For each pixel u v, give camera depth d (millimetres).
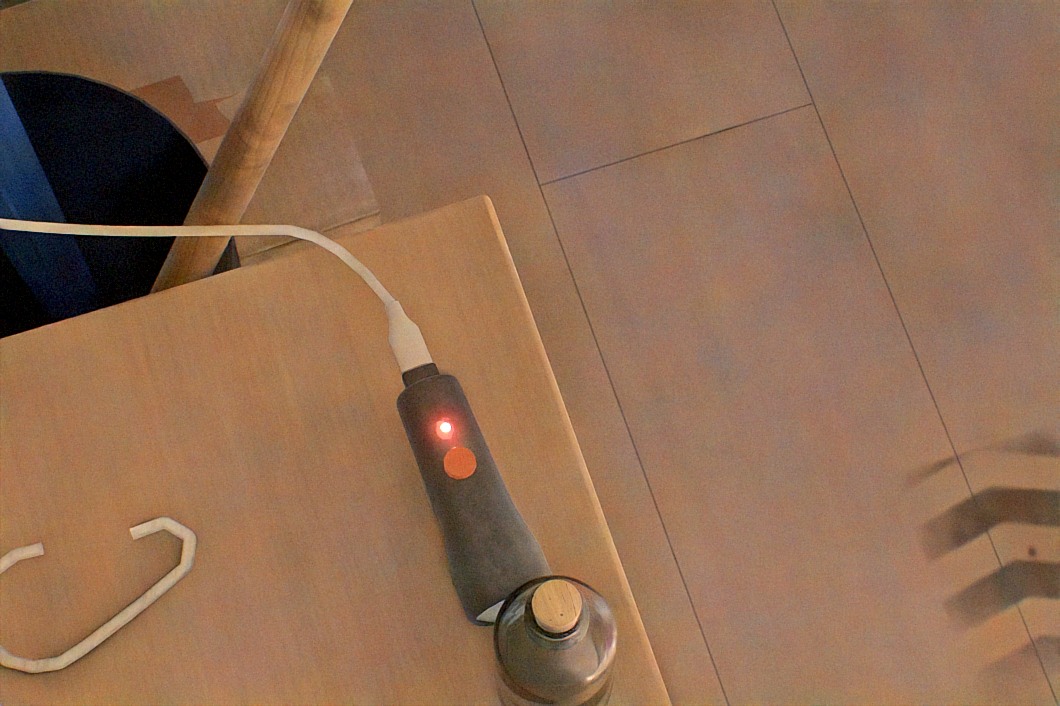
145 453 1050
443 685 1021
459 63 2014
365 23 2024
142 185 1586
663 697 1020
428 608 1031
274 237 1818
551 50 2017
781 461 1915
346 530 1040
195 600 1031
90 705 1018
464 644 1026
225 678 1022
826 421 1924
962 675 1866
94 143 1551
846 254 1965
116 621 1023
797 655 1870
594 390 1931
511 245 1967
